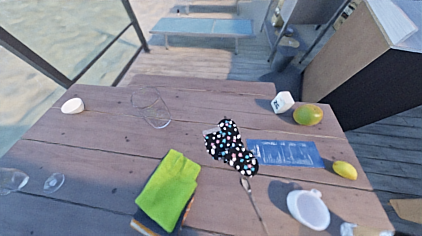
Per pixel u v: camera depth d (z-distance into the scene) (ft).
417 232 2.906
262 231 1.235
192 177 1.464
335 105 3.584
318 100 3.725
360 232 1.059
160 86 3.845
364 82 2.843
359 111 3.410
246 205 1.353
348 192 1.377
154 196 1.352
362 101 3.177
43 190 1.516
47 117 2.120
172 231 1.180
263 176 1.498
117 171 1.599
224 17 9.849
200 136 1.813
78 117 2.093
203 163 1.608
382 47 2.411
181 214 1.250
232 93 3.561
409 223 2.994
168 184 1.436
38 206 1.429
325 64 4.126
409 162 3.706
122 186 1.503
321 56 4.599
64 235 1.282
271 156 1.607
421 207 2.731
